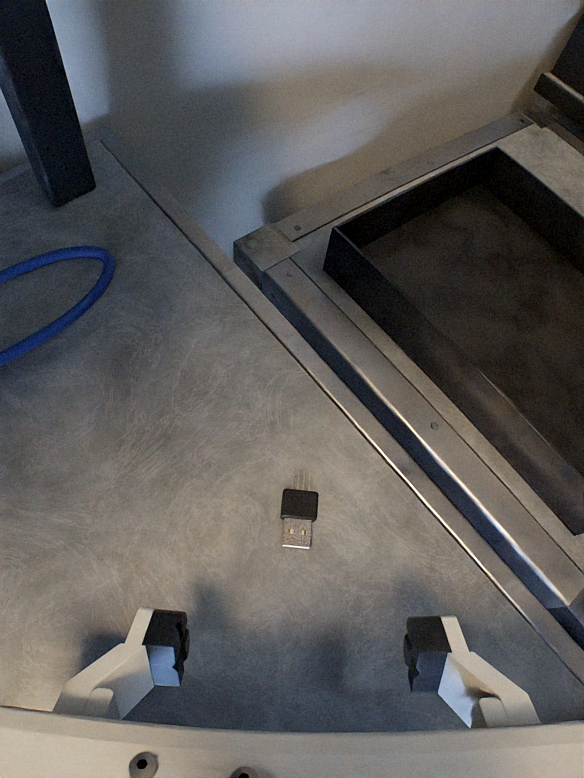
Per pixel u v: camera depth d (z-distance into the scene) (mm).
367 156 606
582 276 525
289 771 88
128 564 200
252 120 432
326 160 558
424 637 135
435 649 131
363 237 481
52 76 212
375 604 205
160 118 364
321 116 489
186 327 252
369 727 182
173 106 363
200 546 207
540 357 467
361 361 443
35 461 213
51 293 252
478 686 119
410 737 96
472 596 210
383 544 216
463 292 490
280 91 424
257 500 219
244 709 181
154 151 387
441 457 413
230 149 445
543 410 442
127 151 304
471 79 609
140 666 128
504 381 450
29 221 271
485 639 202
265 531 213
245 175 489
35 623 184
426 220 528
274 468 226
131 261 266
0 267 255
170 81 342
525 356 466
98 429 223
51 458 214
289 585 204
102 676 116
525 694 113
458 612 207
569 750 91
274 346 253
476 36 537
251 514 216
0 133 284
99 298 253
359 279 445
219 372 243
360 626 200
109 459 218
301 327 476
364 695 188
